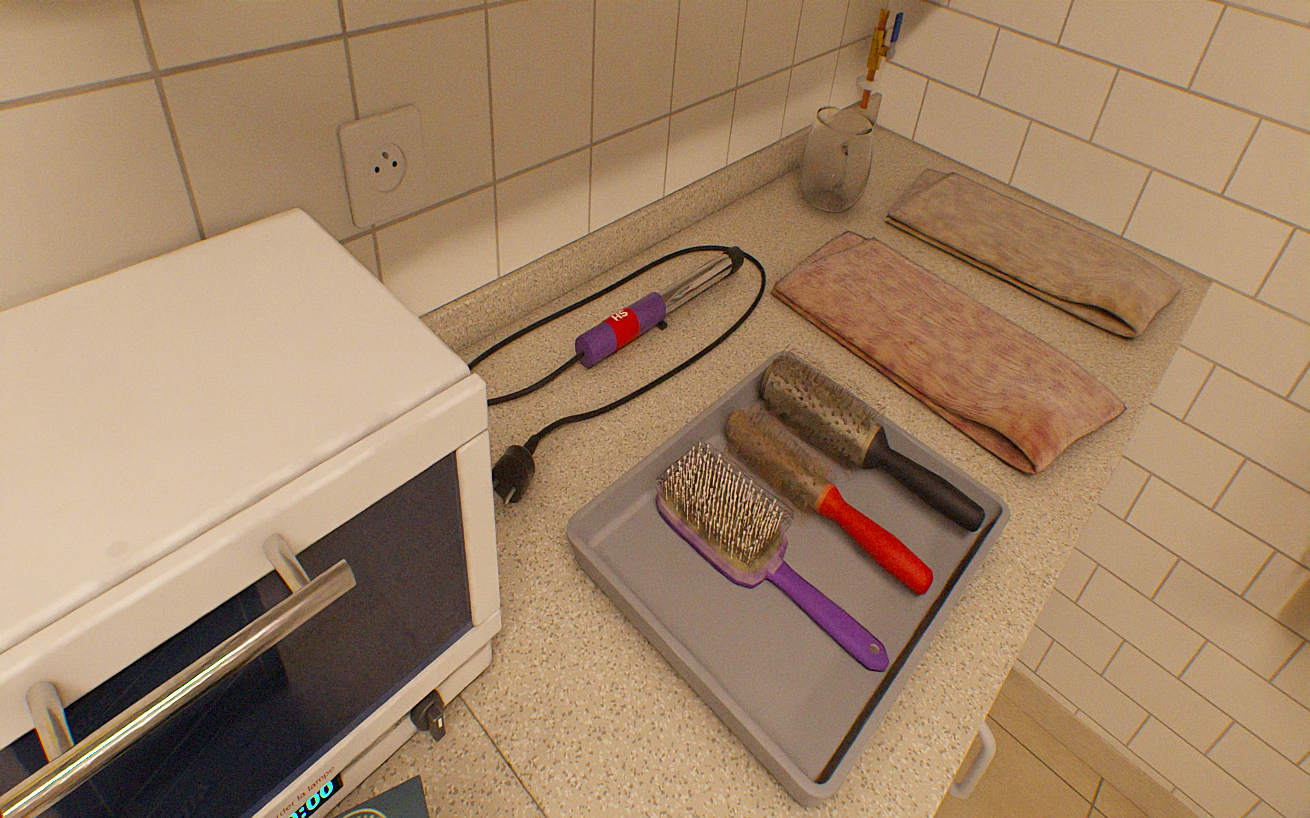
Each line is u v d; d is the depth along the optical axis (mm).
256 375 397
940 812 1489
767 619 631
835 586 662
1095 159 1192
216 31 542
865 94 1332
